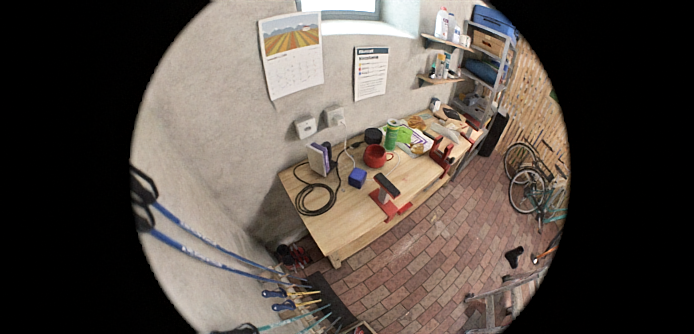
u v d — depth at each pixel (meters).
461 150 1.040
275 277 0.733
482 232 1.494
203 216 0.519
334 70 0.711
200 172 0.589
